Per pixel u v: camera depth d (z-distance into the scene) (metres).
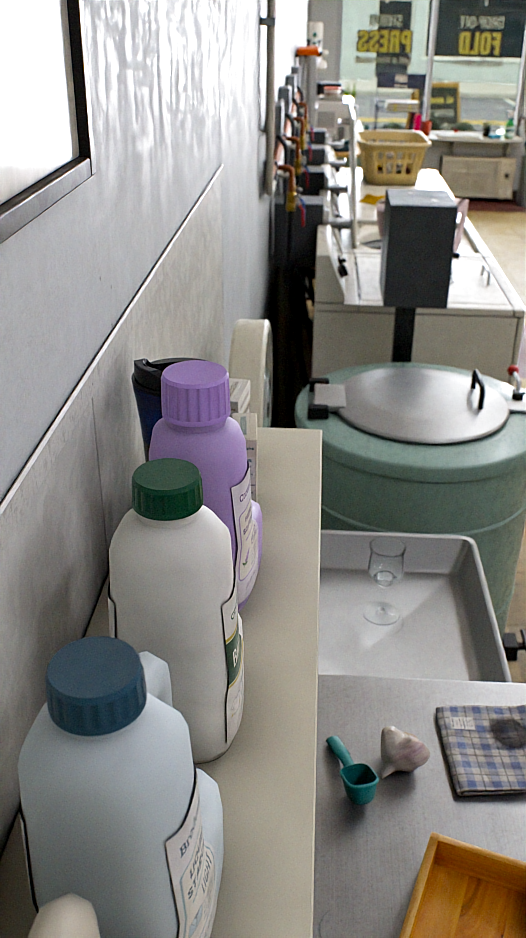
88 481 0.728
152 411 0.796
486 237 7.423
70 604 0.686
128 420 0.878
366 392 2.300
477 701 1.254
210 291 1.507
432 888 0.973
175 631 0.536
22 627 0.571
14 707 0.560
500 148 8.623
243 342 1.343
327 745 1.179
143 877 0.389
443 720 1.205
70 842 0.382
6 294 0.517
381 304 2.834
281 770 0.598
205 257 1.422
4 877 0.521
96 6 0.685
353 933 0.936
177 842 0.389
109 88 0.740
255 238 2.513
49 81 0.562
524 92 8.398
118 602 0.534
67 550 0.672
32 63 0.527
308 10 8.134
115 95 0.763
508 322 2.827
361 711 1.236
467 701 1.254
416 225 2.417
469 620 1.723
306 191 3.718
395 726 1.210
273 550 0.837
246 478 0.692
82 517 0.713
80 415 0.676
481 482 2.069
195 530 0.518
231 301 1.883
